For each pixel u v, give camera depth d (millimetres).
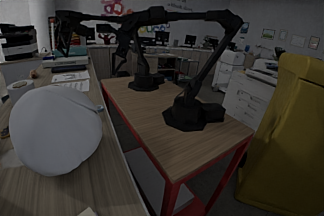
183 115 577
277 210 1041
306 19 4738
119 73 3446
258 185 1041
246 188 1104
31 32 1506
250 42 7469
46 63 1252
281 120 817
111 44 3270
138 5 5760
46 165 282
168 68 3599
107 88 865
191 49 4173
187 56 4243
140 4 5777
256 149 1231
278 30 6005
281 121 815
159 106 725
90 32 2959
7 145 391
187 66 4422
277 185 962
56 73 1142
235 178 1436
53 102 330
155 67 3331
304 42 5102
